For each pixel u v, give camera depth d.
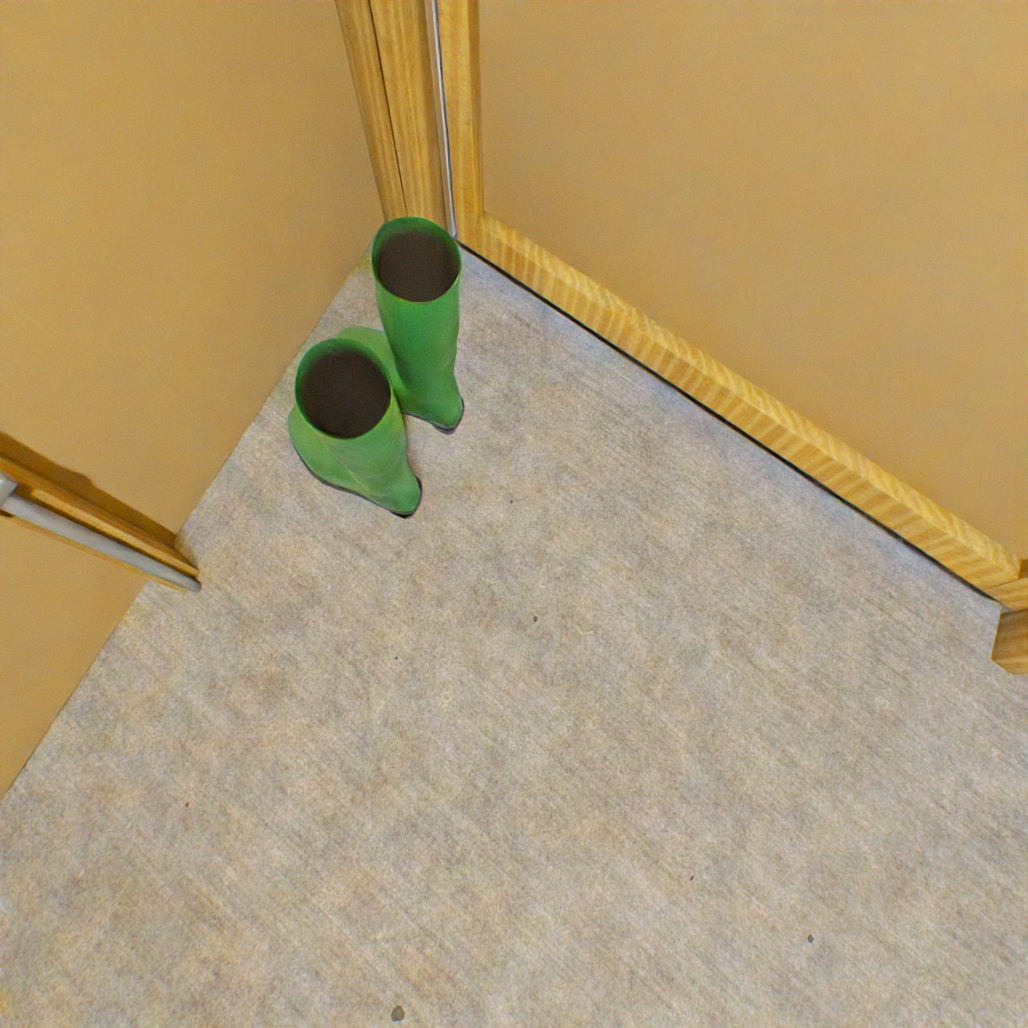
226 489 0.877
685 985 0.690
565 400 0.922
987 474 0.682
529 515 0.865
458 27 0.654
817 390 0.751
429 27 0.700
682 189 0.659
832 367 0.709
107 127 0.527
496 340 0.955
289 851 0.732
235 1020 0.680
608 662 0.801
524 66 0.671
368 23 0.703
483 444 0.899
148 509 0.778
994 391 0.602
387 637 0.811
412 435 0.903
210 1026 0.678
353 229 0.949
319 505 0.869
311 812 0.745
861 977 0.692
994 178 0.470
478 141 0.789
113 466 0.693
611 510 0.867
